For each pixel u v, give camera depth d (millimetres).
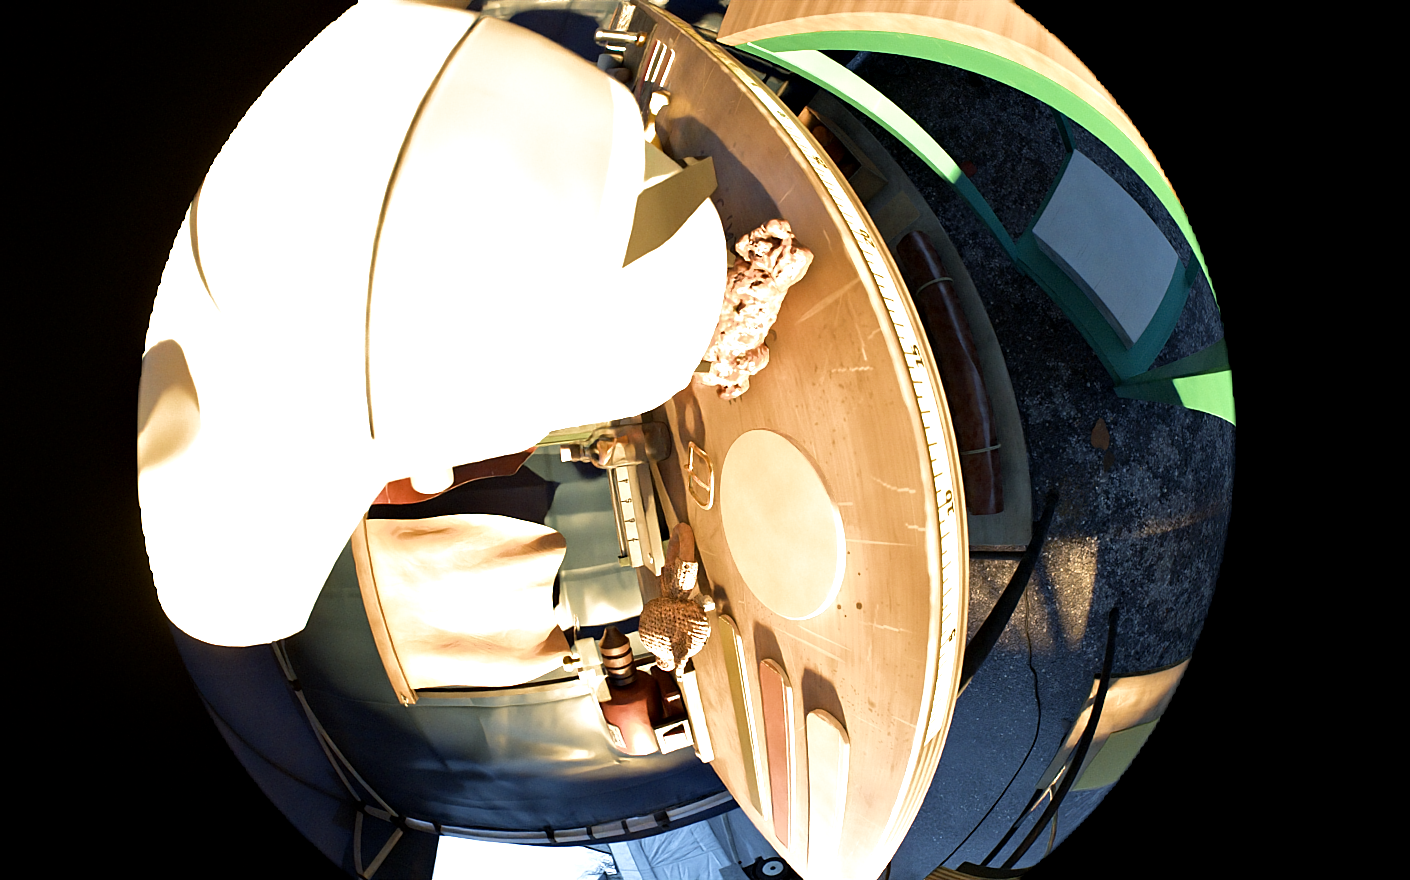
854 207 94
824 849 78
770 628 159
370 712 354
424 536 484
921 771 60
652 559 318
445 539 499
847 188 98
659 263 50
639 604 704
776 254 95
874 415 89
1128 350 144
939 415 83
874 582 92
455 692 434
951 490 79
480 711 498
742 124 113
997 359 400
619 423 393
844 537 106
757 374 149
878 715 82
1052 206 175
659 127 218
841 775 89
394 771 296
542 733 535
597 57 498
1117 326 145
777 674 147
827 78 127
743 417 167
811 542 114
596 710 600
